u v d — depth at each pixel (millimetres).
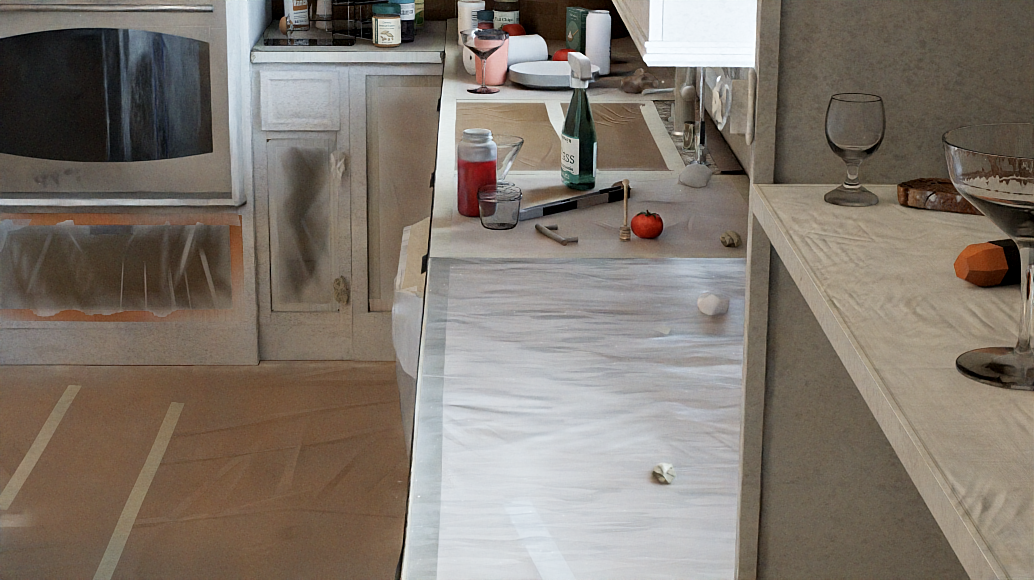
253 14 5701
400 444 5187
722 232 3593
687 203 3814
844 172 1797
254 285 5771
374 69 5655
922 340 1329
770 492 1878
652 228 3517
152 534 4593
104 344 5813
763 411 1850
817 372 1847
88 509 4741
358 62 5619
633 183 3981
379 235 5796
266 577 4364
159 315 5787
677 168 4120
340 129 5695
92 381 5676
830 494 1880
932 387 1233
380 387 5639
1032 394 1221
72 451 5122
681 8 2720
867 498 1882
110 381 5677
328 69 5652
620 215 3714
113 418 5371
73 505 4765
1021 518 1027
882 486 1879
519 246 3483
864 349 1309
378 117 5703
